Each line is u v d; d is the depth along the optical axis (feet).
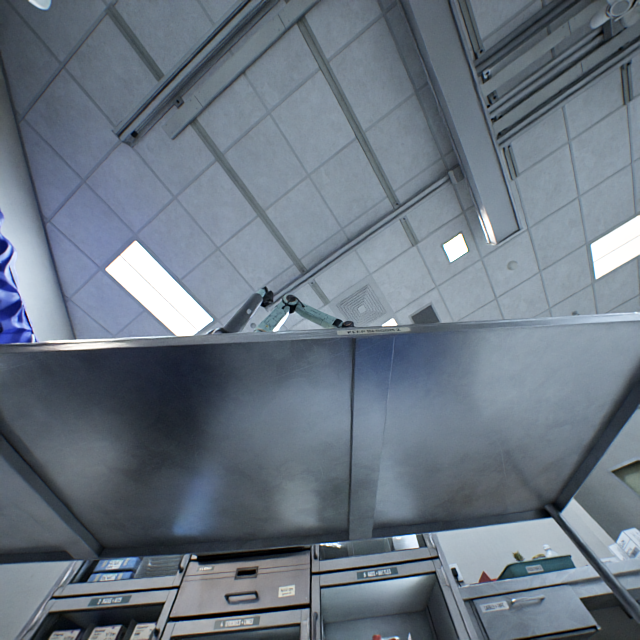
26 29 5.136
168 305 8.130
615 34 5.418
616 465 7.266
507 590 3.257
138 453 1.326
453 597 2.982
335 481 1.542
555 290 8.836
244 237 7.382
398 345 1.126
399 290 8.445
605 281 8.815
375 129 6.416
